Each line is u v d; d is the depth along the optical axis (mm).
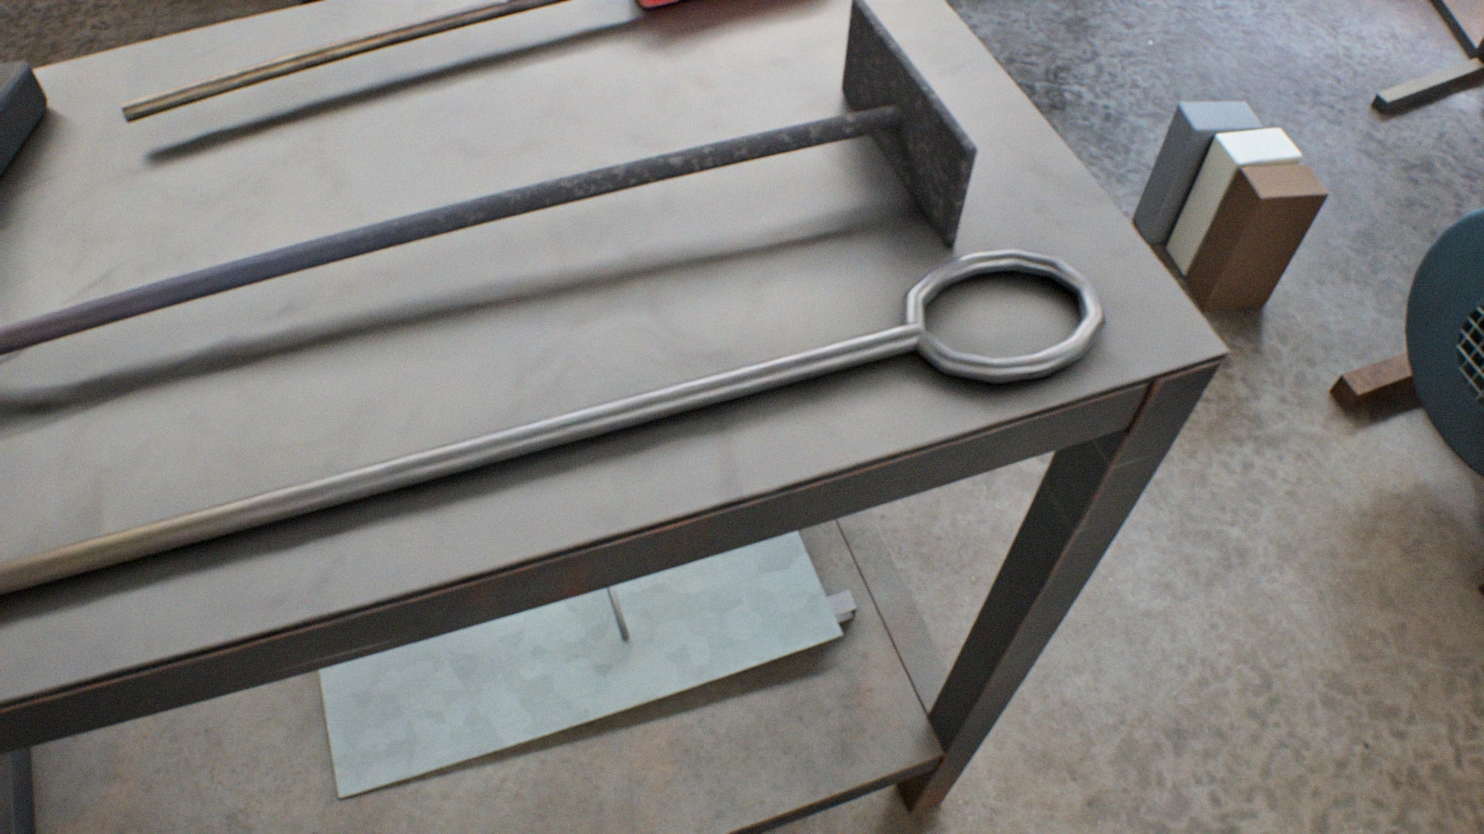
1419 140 1808
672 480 409
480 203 456
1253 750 1095
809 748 883
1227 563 1241
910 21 614
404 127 533
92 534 378
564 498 402
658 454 416
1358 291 1547
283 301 456
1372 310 1523
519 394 431
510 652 913
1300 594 1218
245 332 444
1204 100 1826
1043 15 1963
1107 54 1894
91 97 544
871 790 890
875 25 505
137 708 370
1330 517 1288
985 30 1916
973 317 469
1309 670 1156
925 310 471
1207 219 1453
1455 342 1177
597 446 417
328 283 464
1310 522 1282
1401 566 1246
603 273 475
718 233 494
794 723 897
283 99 545
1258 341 1469
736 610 941
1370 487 1320
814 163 528
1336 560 1249
